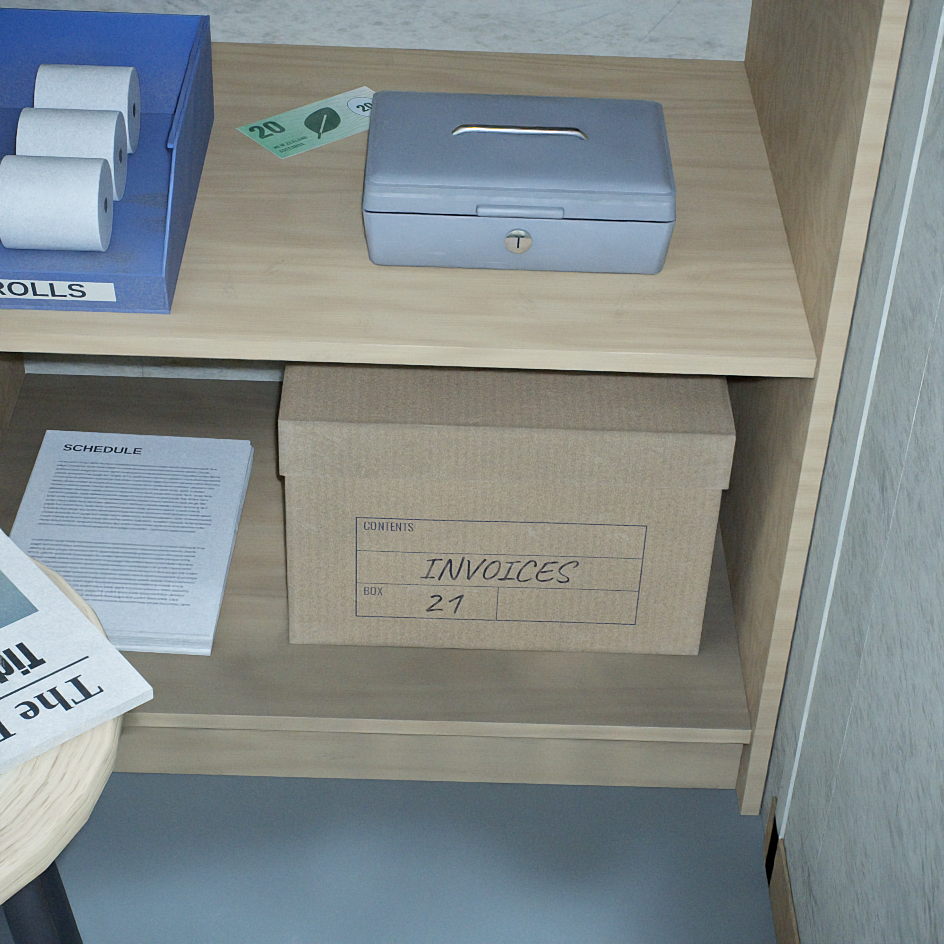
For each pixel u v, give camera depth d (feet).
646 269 5.203
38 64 5.720
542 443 5.469
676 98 6.055
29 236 5.065
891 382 4.414
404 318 5.012
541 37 6.243
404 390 5.562
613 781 5.973
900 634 4.258
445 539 5.698
